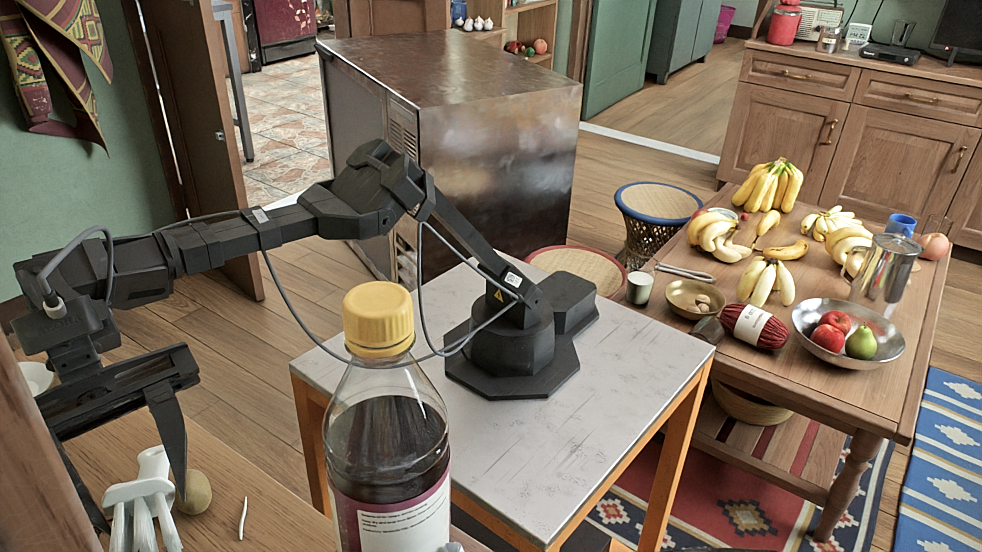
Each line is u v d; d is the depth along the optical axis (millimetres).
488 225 2085
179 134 2265
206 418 1847
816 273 1804
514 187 2067
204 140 2151
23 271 517
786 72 2819
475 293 1156
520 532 760
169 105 2232
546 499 788
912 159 2703
